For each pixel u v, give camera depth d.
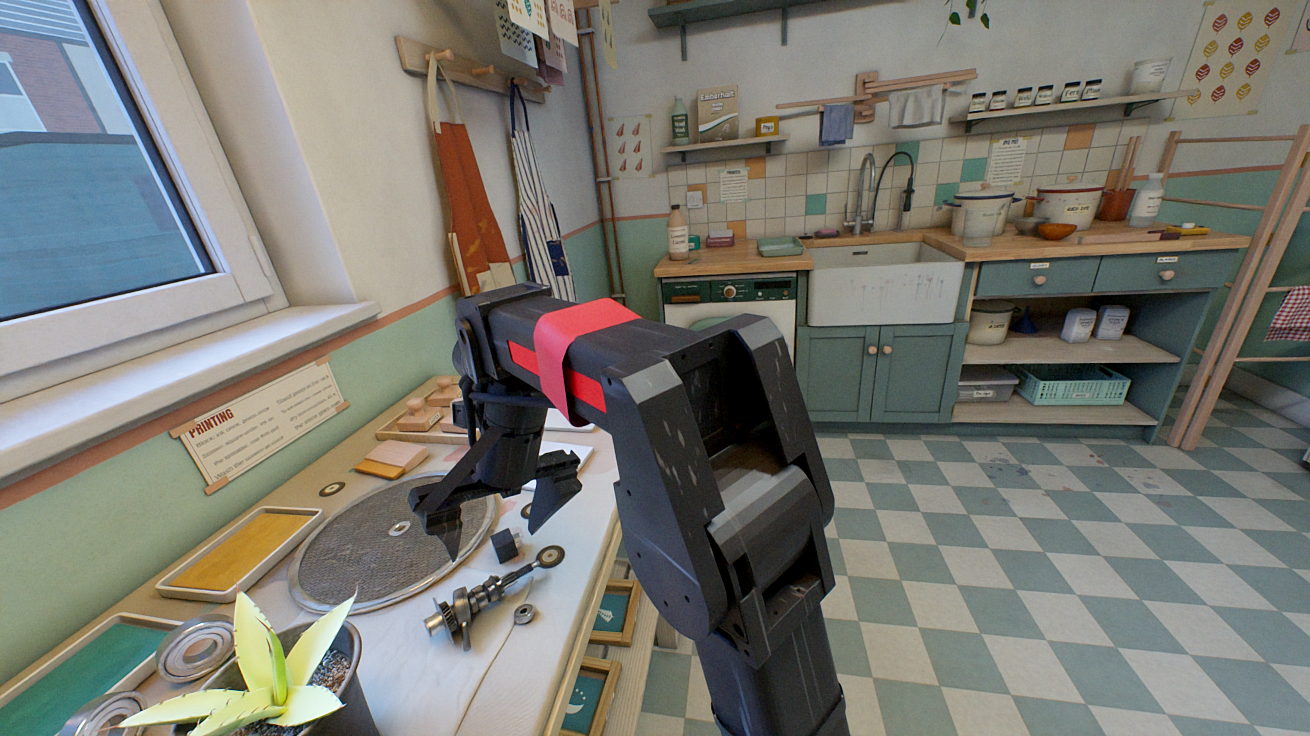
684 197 2.456
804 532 0.197
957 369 1.978
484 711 0.422
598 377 0.213
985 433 2.136
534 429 0.409
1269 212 1.575
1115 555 1.495
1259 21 1.793
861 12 2.009
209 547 0.638
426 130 1.179
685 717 1.180
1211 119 1.939
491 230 1.368
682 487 0.166
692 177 2.406
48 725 0.435
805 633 0.205
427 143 1.182
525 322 0.279
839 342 2.034
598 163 2.476
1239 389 2.248
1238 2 1.782
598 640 1.066
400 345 1.082
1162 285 1.708
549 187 1.918
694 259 2.099
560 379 0.242
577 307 0.268
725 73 2.197
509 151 1.595
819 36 2.072
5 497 0.504
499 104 1.533
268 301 0.952
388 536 0.638
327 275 0.950
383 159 1.038
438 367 1.214
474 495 0.415
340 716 0.344
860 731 1.115
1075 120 2.025
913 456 2.055
